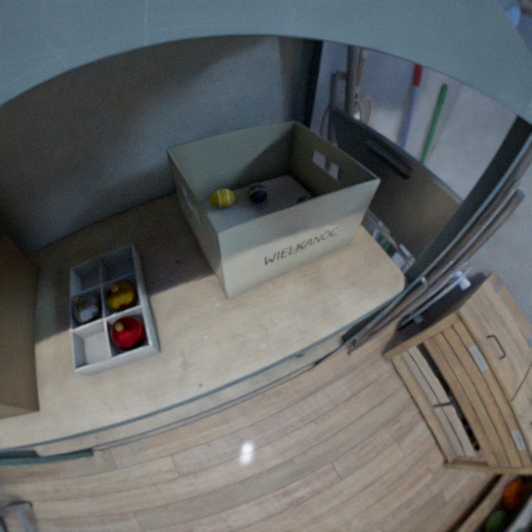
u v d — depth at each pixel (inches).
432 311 54.54
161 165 21.31
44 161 14.54
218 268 15.35
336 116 18.67
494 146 25.48
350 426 42.98
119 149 17.82
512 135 6.52
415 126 30.49
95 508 29.63
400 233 22.17
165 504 33.00
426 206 15.45
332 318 16.61
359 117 25.70
